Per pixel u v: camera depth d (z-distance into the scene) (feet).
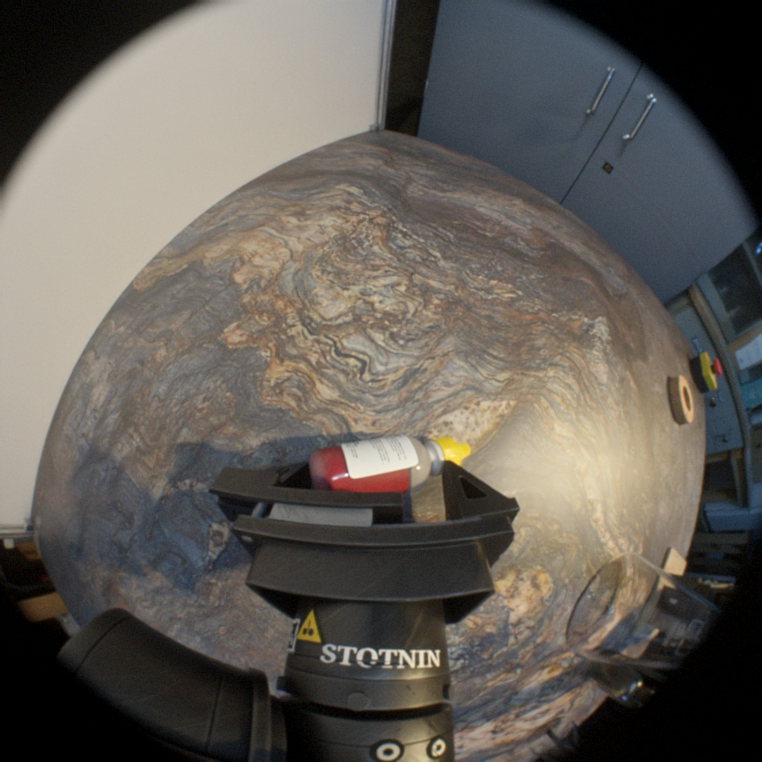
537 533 0.488
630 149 0.461
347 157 1.010
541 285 0.753
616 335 0.723
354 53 0.524
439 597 0.165
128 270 0.646
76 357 0.551
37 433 0.373
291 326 0.637
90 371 0.556
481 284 0.722
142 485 0.467
